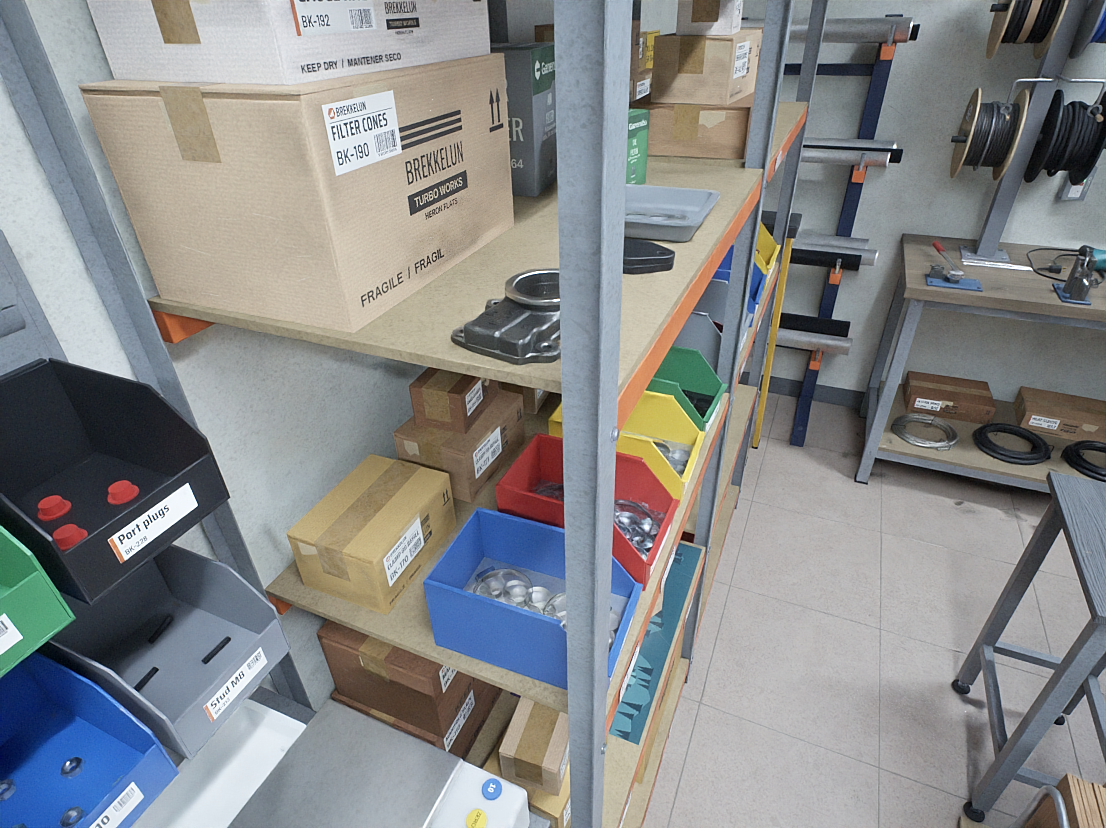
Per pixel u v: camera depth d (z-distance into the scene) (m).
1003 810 1.630
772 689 1.931
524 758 1.003
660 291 0.671
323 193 0.535
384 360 1.134
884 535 2.460
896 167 2.608
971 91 2.386
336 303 0.594
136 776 0.567
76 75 0.602
